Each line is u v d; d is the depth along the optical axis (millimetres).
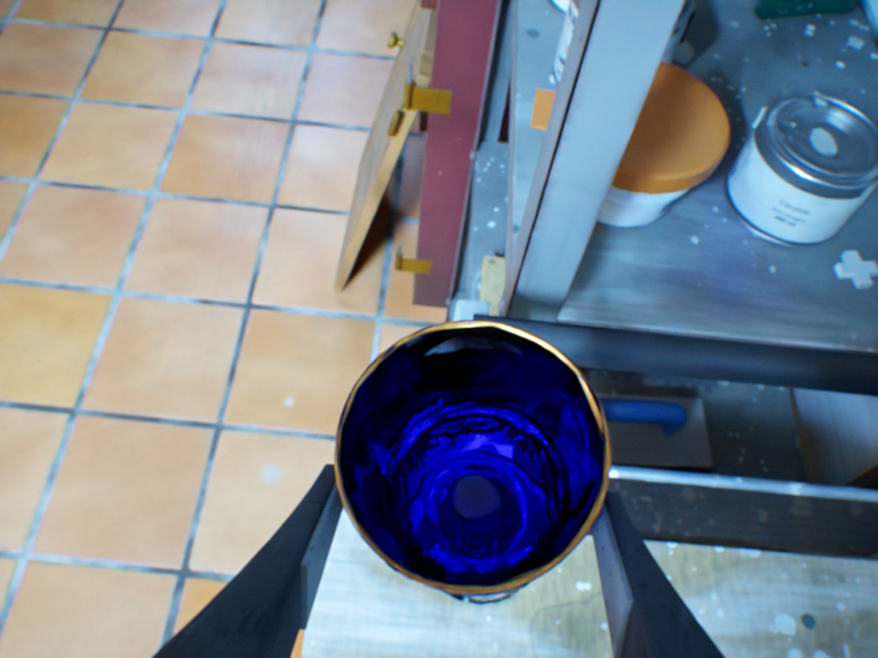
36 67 1764
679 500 601
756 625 435
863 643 434
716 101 479
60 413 1316
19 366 1357
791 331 474
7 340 1382
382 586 431
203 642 105
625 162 444
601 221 503
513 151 544
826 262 506
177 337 1413
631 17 280
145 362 1381
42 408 1319
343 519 450
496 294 861
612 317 469
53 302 1432
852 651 431
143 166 1627
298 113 1748
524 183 522
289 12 1937
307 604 129
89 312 1427
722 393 862
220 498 1259
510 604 431
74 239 1513
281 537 132
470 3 905
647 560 133
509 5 863
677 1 273
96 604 1156
